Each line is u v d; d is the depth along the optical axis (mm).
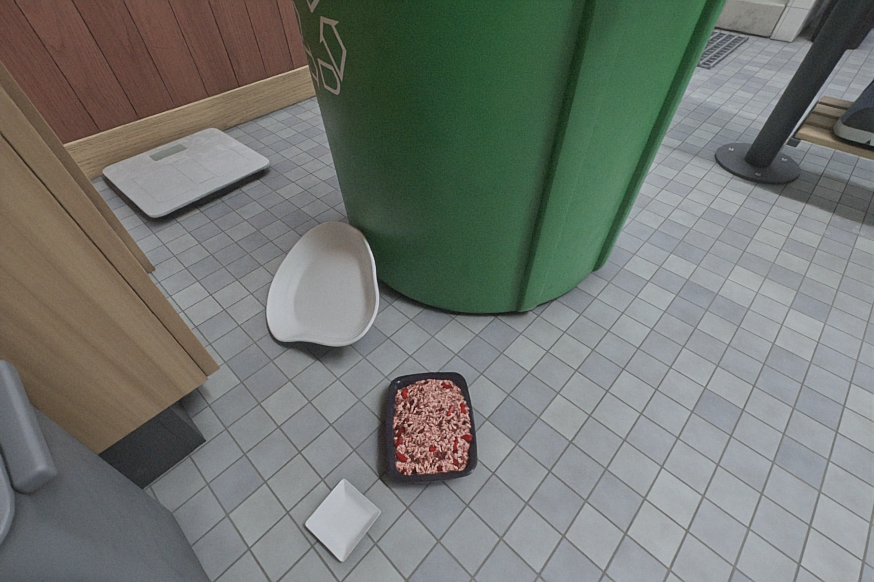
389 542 465
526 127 426
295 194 937
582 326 671
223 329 675
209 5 993
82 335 362
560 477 510
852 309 689
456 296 645
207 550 461
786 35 1603
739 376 604
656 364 620
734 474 511
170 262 786
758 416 562
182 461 529
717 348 638
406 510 487
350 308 624
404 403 544
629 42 385
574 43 370
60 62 855
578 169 463
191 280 753
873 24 1478
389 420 527
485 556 454
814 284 729
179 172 958
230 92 1119
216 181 930
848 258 773
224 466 524
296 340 616
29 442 234
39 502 234
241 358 636
